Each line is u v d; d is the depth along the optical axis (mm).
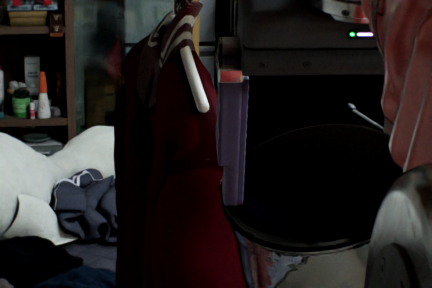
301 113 1174
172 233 991
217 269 985
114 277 2695
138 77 1207
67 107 3899
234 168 686
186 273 981
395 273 220
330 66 623
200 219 978
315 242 678
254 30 603
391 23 299
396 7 297
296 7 604
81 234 3066
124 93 1376
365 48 617
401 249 221
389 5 305
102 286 2649
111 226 3063
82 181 3357
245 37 608
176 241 985
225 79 637
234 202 706
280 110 1176
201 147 971
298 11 601
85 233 3082
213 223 976
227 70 633
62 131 4160
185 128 979
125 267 1431
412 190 217
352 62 622
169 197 1003
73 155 3497
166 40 1093
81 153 3508
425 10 283
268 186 724
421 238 203
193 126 975
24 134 4099
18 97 3897
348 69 625
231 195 702
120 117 1380
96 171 3435
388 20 304
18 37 4062
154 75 1158
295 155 743
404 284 211
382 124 4877
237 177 692
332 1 590
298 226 689
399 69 305
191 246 978
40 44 4085
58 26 3785
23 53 4087
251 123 1180
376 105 4841
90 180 3383
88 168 3460
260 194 720
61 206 3048
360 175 712
